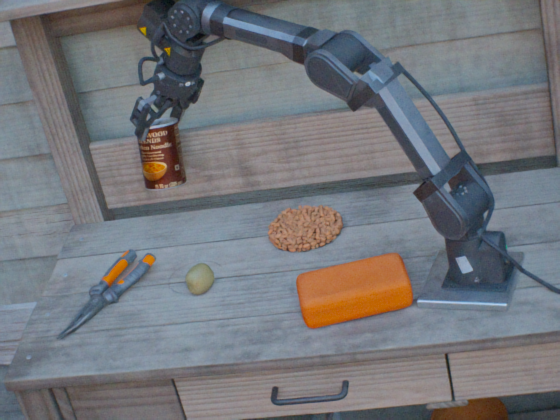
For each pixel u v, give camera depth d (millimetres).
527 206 1999
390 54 2137
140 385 1887
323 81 1762
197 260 2070
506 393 1812
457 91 2150
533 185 2051
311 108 2203
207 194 2245
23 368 1898
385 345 1760
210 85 2210
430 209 1760
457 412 2340
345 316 1816
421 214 2047
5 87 2256
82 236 2226
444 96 2095
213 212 2201
